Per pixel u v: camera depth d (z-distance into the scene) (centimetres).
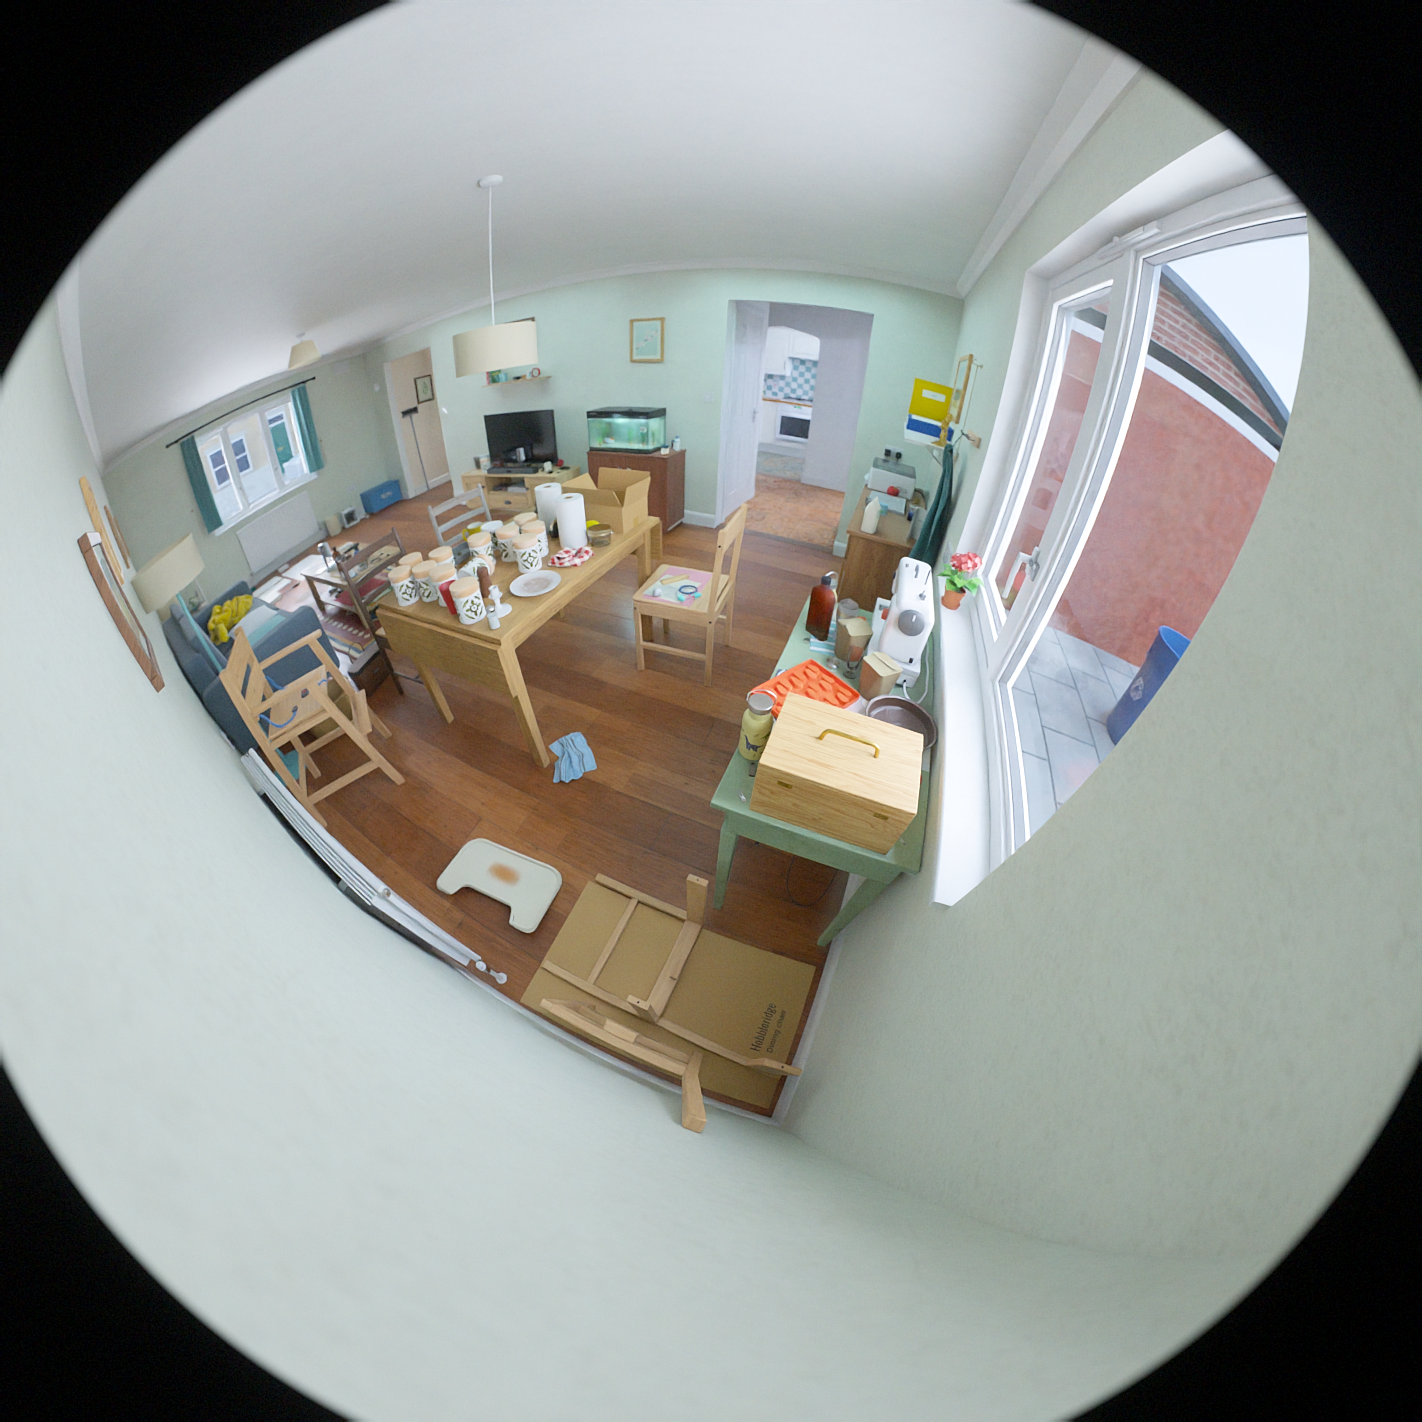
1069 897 34.4
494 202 81.5
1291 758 11.4
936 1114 36.4
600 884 156.3
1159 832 24.2
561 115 34.6
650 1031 120.1
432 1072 19.4
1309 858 8.2
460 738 200.9
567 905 149.4
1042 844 43.9
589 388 325.4
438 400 372.4
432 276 157.8
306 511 376.8
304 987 16.3
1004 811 73.0
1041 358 77.8
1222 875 15.6
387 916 94.0
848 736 85.5
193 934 9.3
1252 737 15.5
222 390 171.7
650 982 131.8
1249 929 11.4
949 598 130.1
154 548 194.1
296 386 280.3
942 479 156.6
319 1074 9.5
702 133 51.2
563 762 191.3
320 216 38.4
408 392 406.1
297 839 91.6
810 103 31.8
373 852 153.4
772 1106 104.0
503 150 45.7
